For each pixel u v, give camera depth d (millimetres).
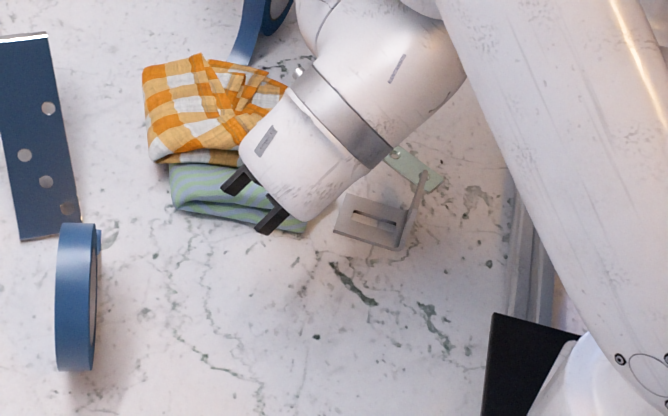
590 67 300
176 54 803
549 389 549
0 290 624
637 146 300
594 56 299
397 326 659
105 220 676
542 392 571
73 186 663
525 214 709
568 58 303
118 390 592
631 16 297
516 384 602
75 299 533
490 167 778
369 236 703
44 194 656
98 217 677
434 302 678
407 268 694
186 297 645
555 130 314
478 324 672
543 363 616
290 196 581
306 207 585
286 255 683
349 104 564
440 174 763
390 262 695
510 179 773
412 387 629
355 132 566
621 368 344
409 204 736
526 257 681
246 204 682
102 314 625
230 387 606
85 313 534
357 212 719
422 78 559
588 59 300
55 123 663
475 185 762
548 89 311
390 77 557
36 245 652
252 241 686
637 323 321
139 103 758
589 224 319
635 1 300
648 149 299
